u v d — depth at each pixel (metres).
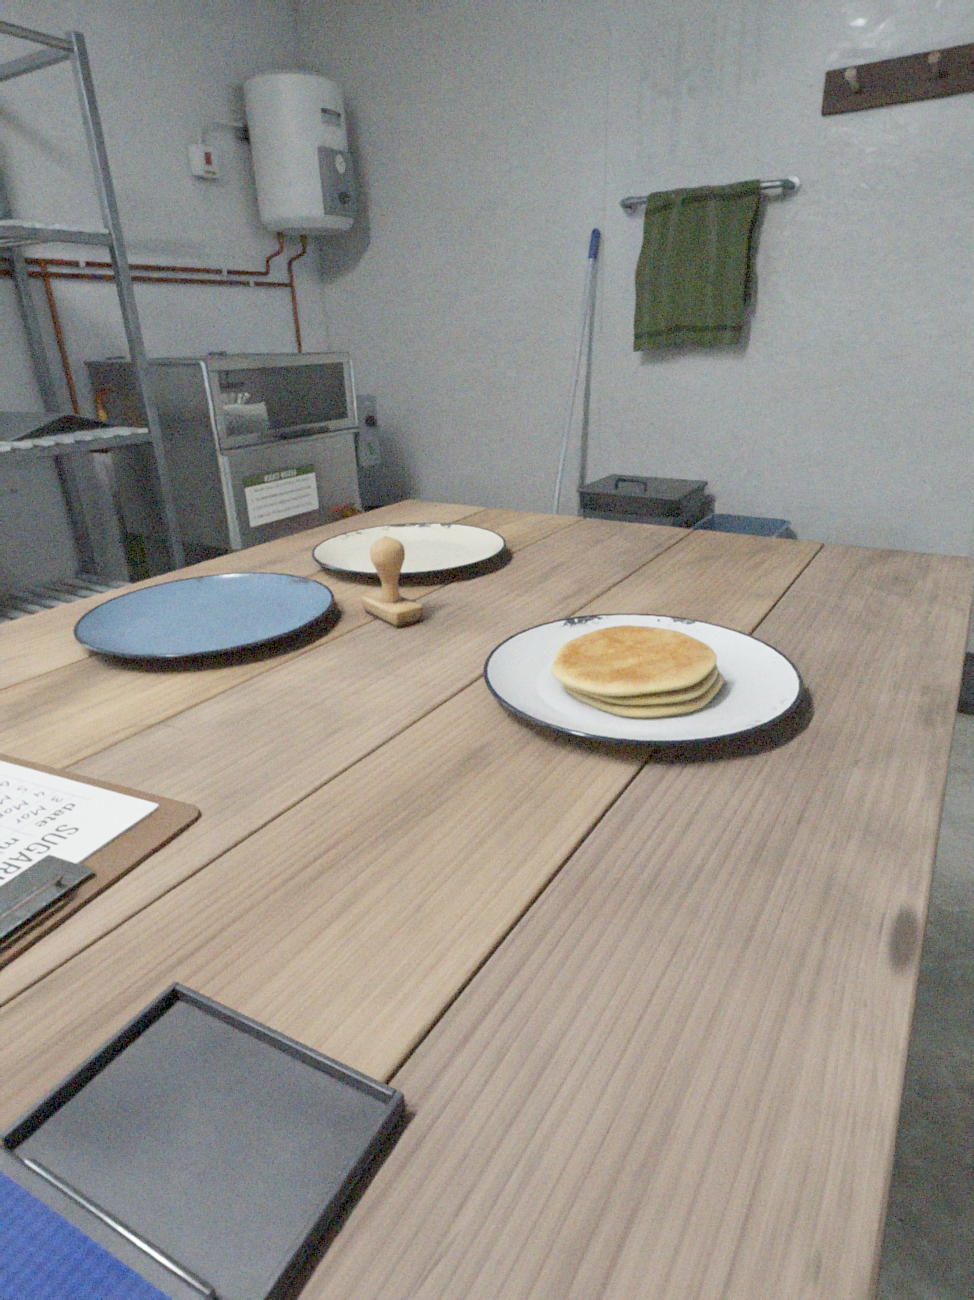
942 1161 0.996
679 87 2.319
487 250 2.811
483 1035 0.289
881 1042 0.282
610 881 0.367
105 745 0.506
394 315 3.112
